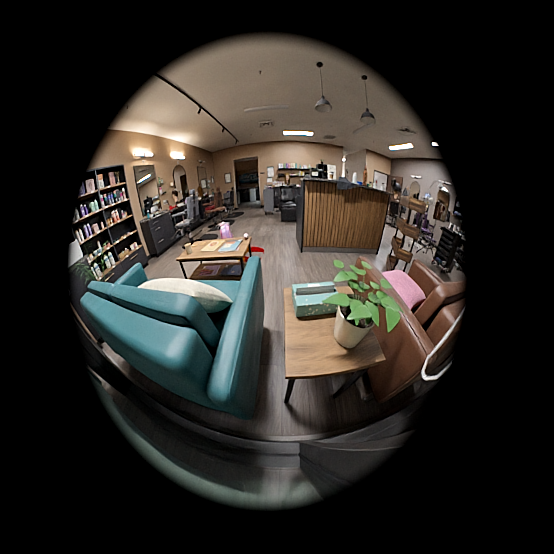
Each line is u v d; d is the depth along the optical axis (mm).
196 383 243
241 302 505
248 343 441
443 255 1255
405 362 297
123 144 1198
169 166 2831
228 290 847
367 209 1702
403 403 403
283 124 3267
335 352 390
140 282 934
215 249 1412
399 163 3416
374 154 4013
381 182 5042
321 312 524
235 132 3598
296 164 5254
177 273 1921
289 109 2358
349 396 592
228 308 724
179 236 3336
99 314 257
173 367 201
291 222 3787
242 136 4070
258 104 2121
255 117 2748
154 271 2048
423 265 604
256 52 726
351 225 1883
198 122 2339
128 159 1459
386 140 2516
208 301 498
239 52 691
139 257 2021
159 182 2533
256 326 608
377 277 568
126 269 1687
